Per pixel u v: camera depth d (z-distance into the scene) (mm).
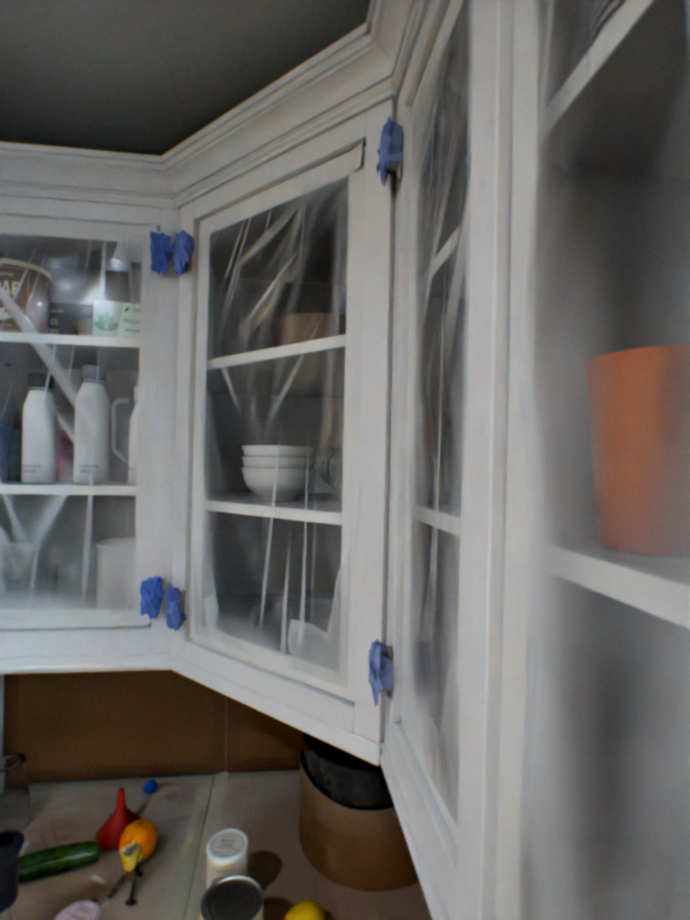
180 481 983
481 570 372
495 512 360
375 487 696
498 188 360
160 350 1001
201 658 934
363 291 714
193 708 1320
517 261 348
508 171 361
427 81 582
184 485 975
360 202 733
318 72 715
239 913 785
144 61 904
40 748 1269
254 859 1039
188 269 977
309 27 827
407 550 633
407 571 630
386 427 688
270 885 974
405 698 627
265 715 1344
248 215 886
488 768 359
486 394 370
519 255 345
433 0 525
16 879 761
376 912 919
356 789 977
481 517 374
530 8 333
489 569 360
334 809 988
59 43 865
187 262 958
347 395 743
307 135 779
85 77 944
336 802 993
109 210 987
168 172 961
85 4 790
